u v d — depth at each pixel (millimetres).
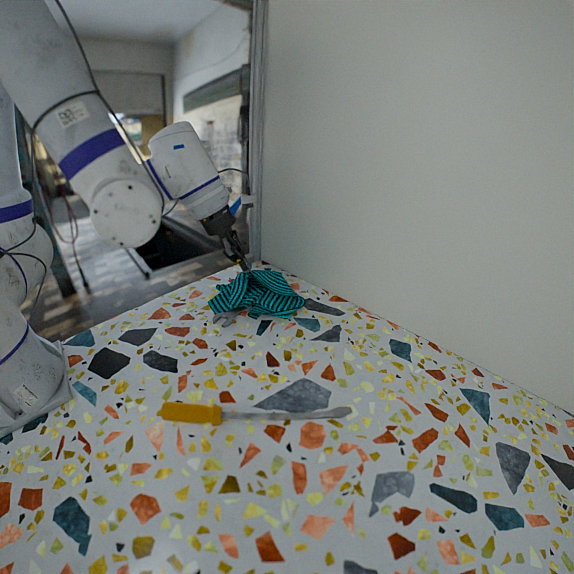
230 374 419
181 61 3623
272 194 680
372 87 375
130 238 283
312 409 367
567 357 292
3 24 92
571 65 152
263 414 339
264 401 376
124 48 3080
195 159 397
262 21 425
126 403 338
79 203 5817
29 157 1161
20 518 148
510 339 372
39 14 111
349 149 471
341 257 605
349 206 532
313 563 178
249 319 559
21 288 292
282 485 260
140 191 261
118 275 2188
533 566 126
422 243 447
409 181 416
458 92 283
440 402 369
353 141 456
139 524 192
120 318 522
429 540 186
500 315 376
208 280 700
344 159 489
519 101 227
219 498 239
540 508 181
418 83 318
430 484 249
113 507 201
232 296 595
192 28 3027
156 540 181
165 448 287
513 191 292
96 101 202
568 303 275
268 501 241
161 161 376
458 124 309
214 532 202
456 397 375
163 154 374
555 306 294
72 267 2297
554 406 321
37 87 144
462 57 250
